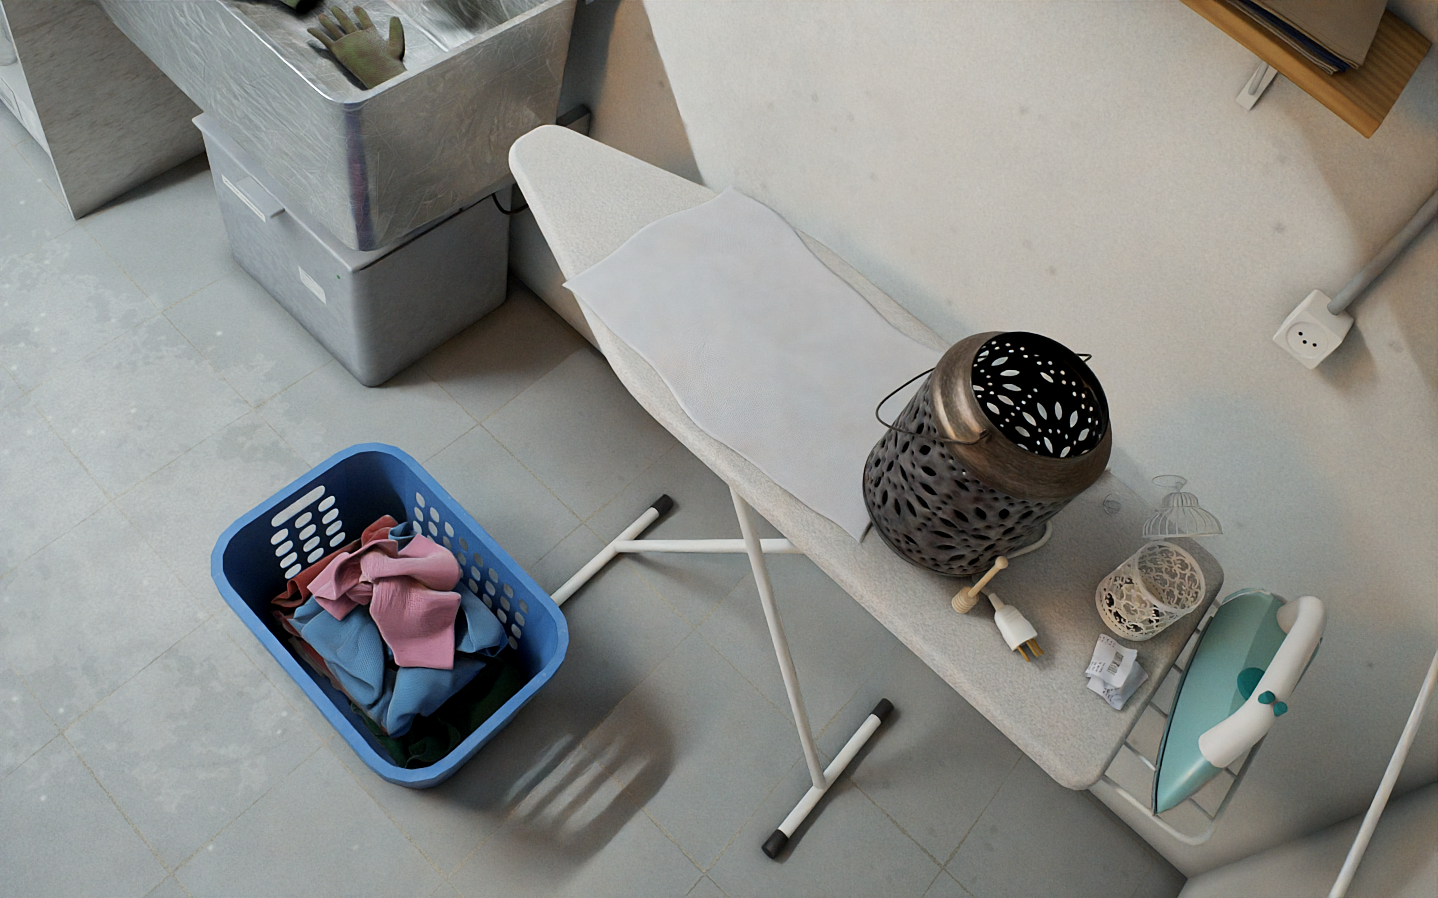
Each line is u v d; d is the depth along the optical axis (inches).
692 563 81.09
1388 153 39.72
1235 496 54.19
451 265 79.98
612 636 76.77
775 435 47.45
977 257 56.70
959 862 73.22
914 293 61.26
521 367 87.42
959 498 39.06
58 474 74.85
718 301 50.93
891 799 74.60
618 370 48.20
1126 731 43.34
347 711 70.32
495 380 86.26
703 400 47.68
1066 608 45.77
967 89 51.33
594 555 79.82
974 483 38.11
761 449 46.89
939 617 44.32
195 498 76.07
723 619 79.17
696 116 65.26
